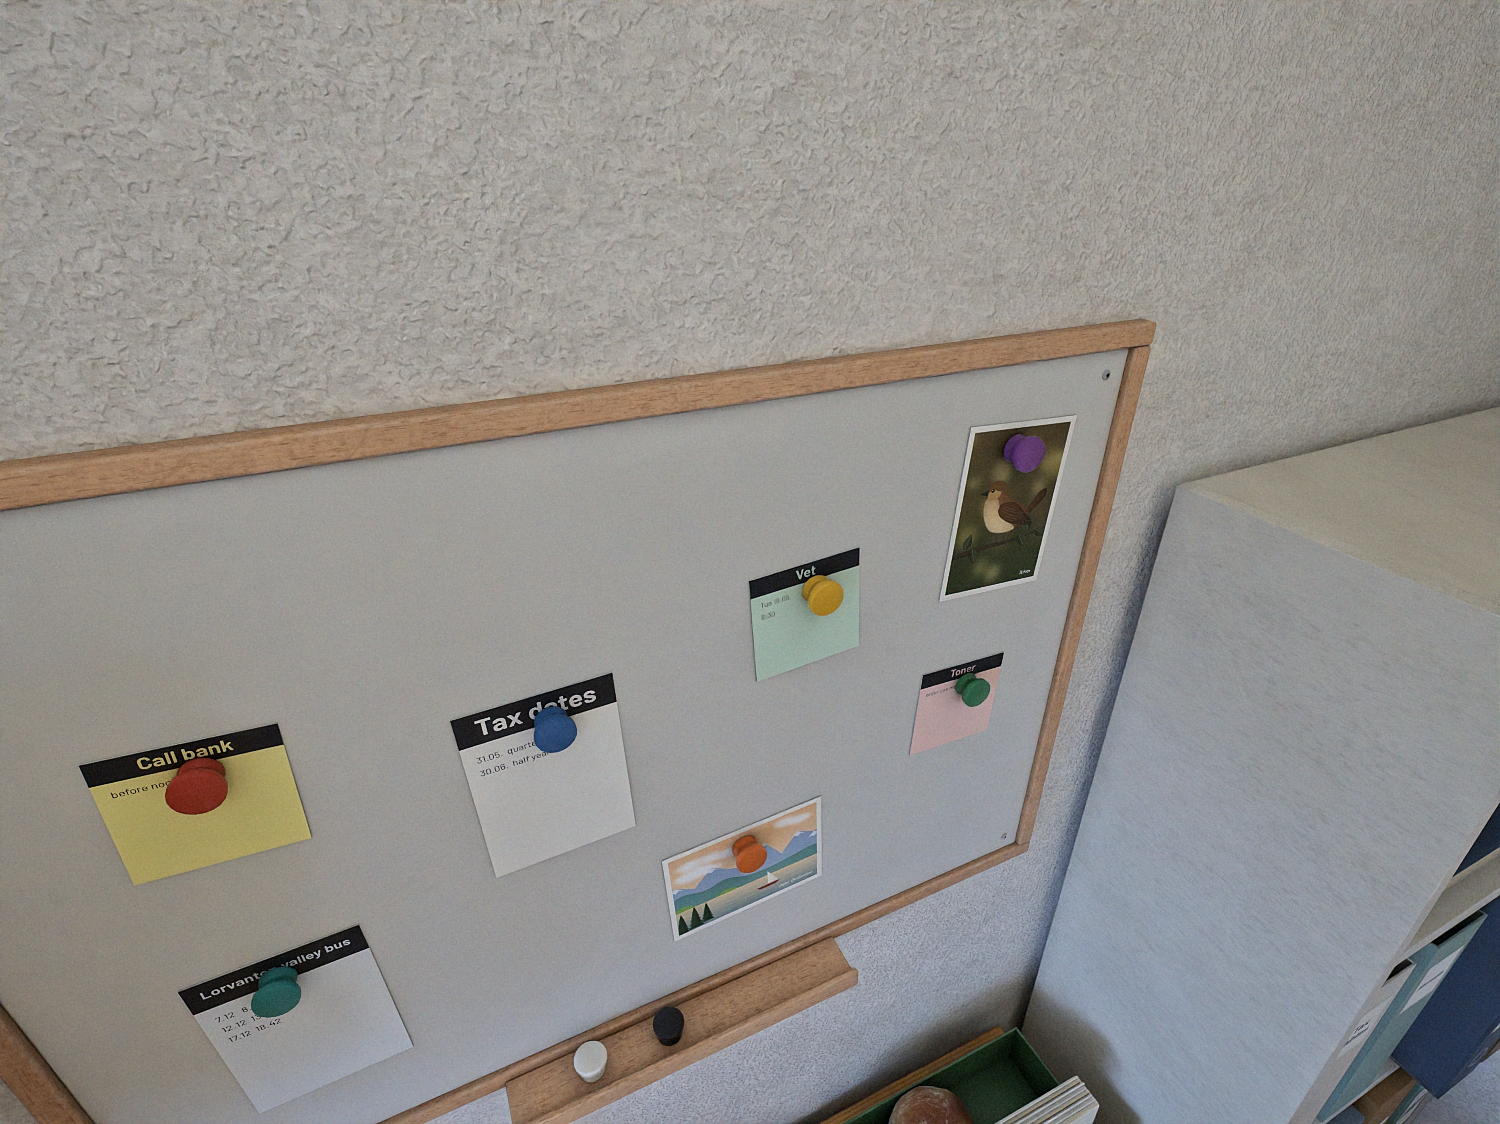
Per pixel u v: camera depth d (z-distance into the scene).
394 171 0.354
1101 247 0.551
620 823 0.577
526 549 0.450
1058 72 0.476
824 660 0.597
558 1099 0.631
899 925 0.845
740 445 0.481
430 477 0.409
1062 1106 0.835
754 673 0.571
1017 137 0.484
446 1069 0.615
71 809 0.404
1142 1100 0.878
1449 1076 0.864
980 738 0.734
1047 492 0.620
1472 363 0.846
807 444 0.502
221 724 0.418
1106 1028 0.909
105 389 0.343
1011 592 0.658
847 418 0.507
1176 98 0.523
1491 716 0.503
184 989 0.479
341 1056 0.559
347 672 0.436
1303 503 0.642
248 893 0.470
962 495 0.581
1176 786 0.745
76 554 0.355
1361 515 0.620
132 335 0.339
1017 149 0.487
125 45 0.299
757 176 0.425
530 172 0.377
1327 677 0.593
